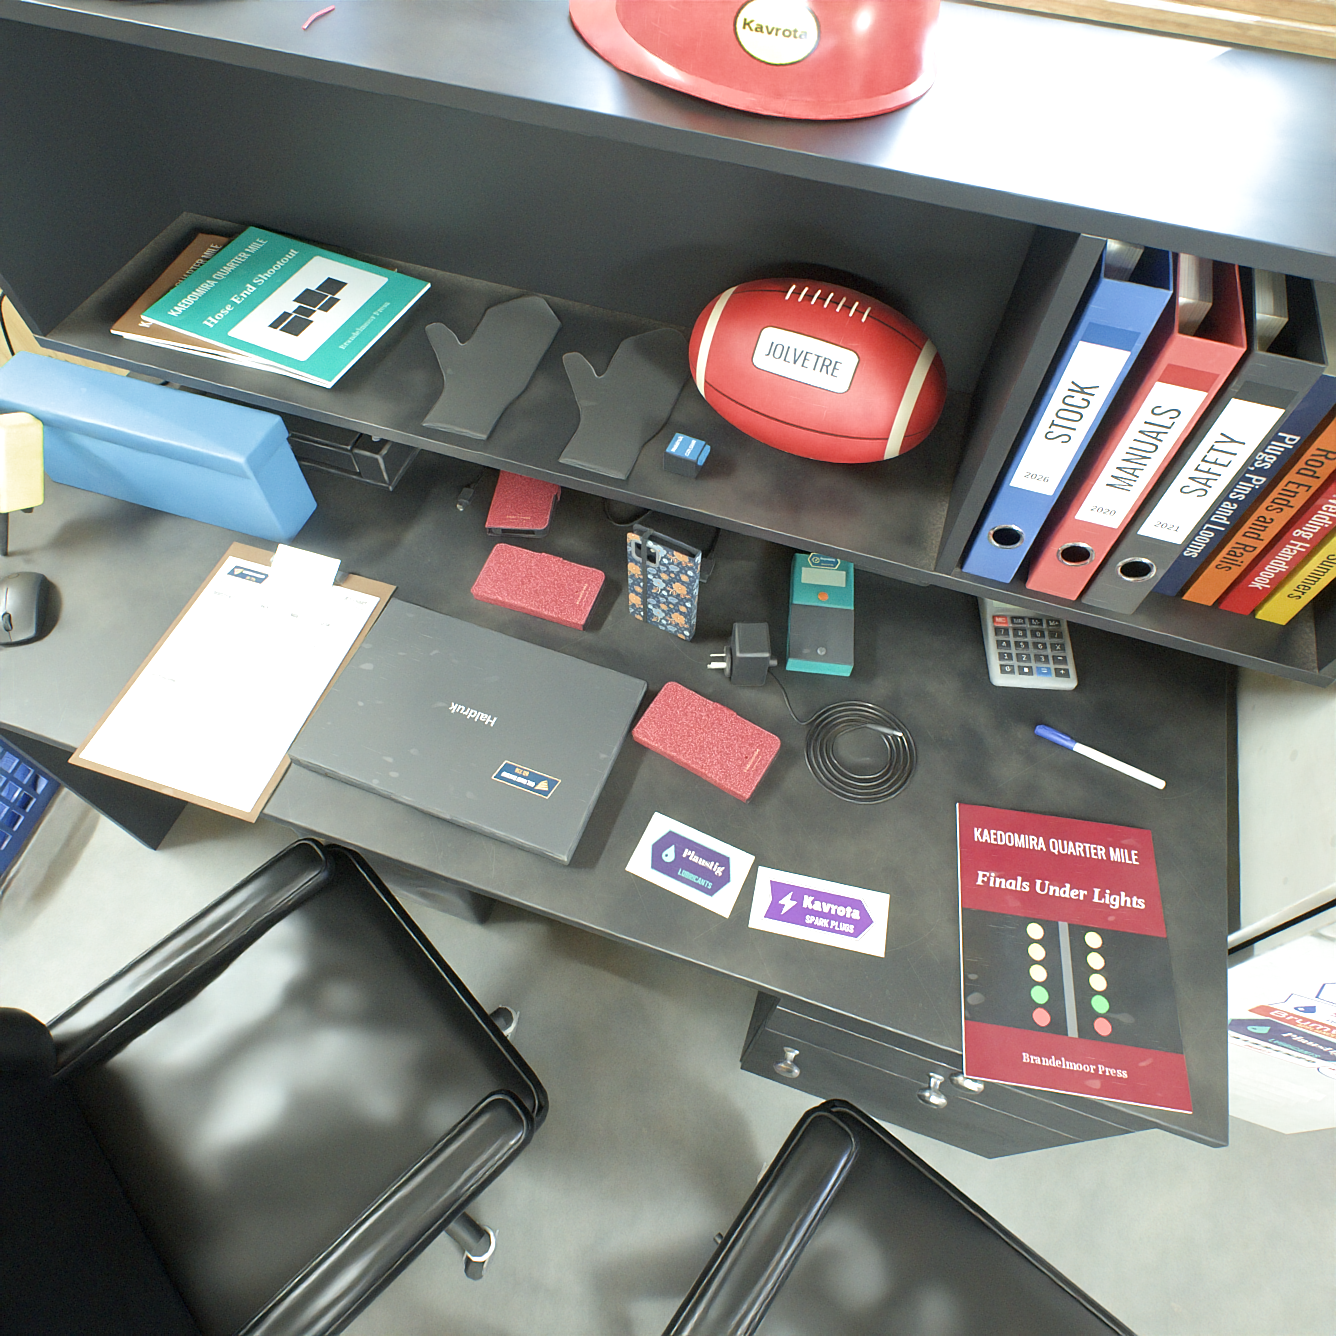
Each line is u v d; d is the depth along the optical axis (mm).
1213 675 1062
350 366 1023
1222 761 1001
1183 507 753
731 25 593
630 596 1058
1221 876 928
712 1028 1486
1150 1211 1358
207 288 1088
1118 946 882
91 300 1102
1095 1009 850
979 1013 845
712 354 894
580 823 917
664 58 632
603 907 898
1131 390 708
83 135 1038
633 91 644
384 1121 1020
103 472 1130
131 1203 984
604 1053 1462
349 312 1069
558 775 945
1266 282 692
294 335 1044
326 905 1156
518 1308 1278
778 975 865
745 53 601
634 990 1517
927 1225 984
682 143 627
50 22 711
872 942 883
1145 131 628
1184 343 640
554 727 976
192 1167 995
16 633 1042
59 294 1065
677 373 1045
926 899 909
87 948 1536
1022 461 767
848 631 1052
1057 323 646
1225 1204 1365
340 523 1162
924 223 901
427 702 989
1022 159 605
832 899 905
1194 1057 833
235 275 1103
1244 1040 1105
